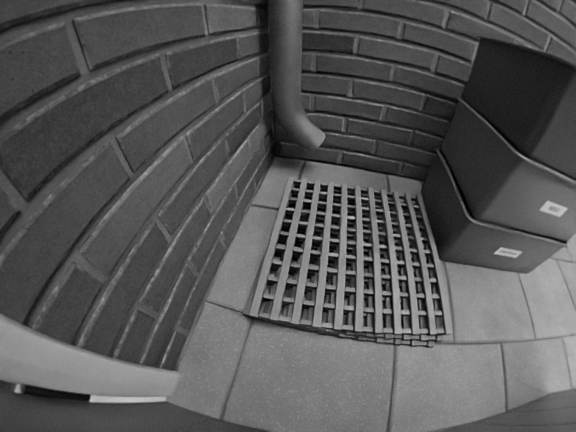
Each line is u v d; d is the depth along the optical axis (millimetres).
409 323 366
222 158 417
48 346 97
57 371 99
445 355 343
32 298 96
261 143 630
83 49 103
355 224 522
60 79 94
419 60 440
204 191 384
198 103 298
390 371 336
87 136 139
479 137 356
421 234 521
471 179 388
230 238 530
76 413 92
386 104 564
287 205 575
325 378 334
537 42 263
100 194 168
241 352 366
